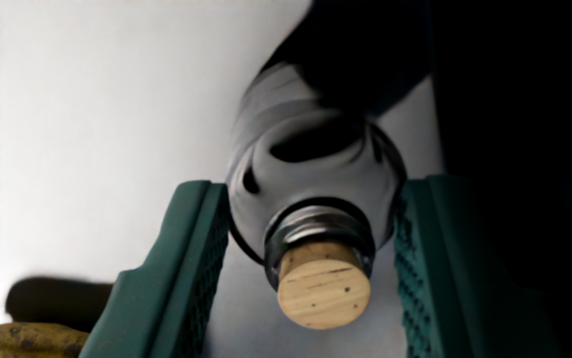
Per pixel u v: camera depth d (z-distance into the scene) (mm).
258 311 217
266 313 217
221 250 108
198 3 157
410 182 96
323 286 89
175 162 189
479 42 748
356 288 88
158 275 89
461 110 803
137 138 187
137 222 208
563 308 942
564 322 956
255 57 161
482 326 66
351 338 213
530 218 868
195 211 103
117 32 168
